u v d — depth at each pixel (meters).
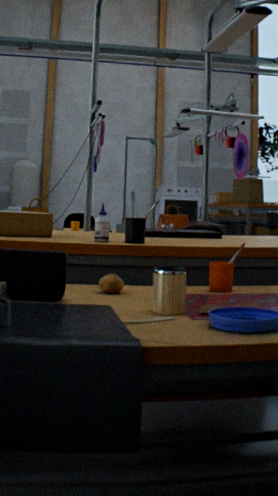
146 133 10.402
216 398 2.141
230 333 1.285
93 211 10.071
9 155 9.982
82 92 10.327
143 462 2.096
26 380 1.085
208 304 1.617
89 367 1.108
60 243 2.127
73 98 10.288
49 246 2.119
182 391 2.143
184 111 4.890
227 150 10.588
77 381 1.098
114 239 2.461
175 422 2.563
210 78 5.870
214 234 2.778
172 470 2.023
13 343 1.108
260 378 2.195
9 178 9.929
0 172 9.919
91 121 5.597
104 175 10.186
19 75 10.197
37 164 10.035
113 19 10.598
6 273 1.622
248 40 10.949
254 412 2.696
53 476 1.926
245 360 1.174
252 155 10.564
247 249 2.231
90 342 1.139
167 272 1.517
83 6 10.546
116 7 10.638
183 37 10.756
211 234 2.776
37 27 10.363
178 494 1.814
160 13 10.658
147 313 1.515
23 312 1.439
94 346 1.130
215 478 1.946
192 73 10.686
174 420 2.590
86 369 1.106
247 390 2.181
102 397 1.099
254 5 2.518
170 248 2.186
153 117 10.461
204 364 1.175
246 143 4.672
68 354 1.111
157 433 2.418
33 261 1.637
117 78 10.458
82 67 10.389
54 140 10.137
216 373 1.176
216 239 2.717
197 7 10.882
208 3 10.928
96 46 5.753
